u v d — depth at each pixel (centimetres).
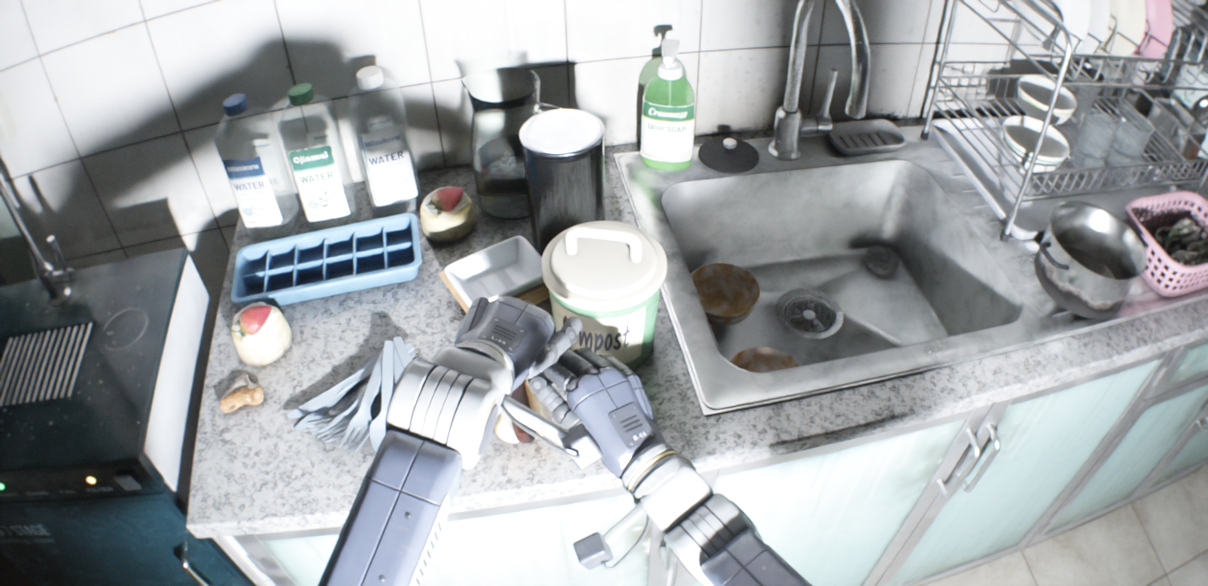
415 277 103.2
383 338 95.6
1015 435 103.1
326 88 105.5
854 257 131.1
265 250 104.0
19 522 78.1
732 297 123.2
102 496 77.0
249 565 91.1
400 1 98.4
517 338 66.8
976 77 116.6
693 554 63.5
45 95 92.0
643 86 116.3
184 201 112.9
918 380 89.1
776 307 123.2
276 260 105.4
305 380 90.9
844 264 129.9
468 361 58.9
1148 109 137.7
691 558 63.4
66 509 77.4
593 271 82.9
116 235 114.0
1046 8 89.0
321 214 107.5
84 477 73.4
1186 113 114.3
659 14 107.7
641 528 96.5
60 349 88.7
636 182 116.1
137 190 109.0
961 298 113.0
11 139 94.9
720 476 89.6
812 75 120.0
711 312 121.8
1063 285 94.2
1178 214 107.0
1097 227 100.2
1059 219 100.8
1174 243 100.0
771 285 126.7
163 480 78.3
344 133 111.6
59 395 83.1
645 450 70.3
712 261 127.7
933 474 104.9
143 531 83.2
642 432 71.7
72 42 87.8
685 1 106.8
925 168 118.9
